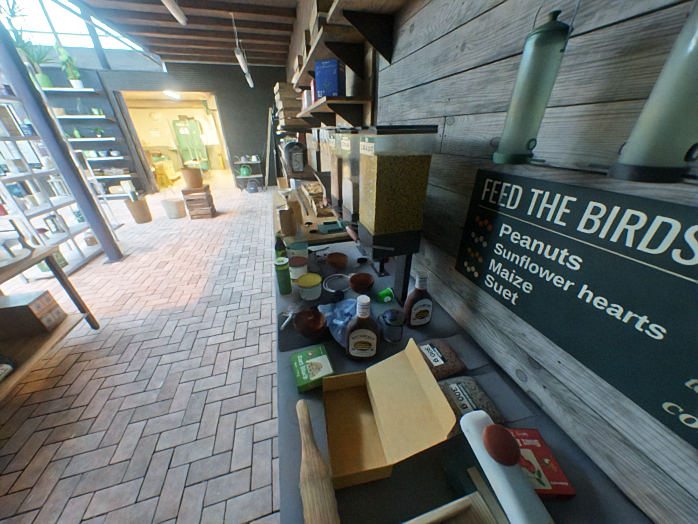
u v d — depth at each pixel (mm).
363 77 1491
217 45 4867
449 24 771
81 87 5359
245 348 1925
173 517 1083
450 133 837
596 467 552
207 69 6041
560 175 529
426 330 937
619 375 471
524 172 604
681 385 395
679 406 400
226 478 1202
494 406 659
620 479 502
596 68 448
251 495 1143
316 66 1423
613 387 490
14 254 1546
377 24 1069
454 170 841
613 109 434
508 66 607
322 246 1637
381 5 984
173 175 8965
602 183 462
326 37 1309
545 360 620
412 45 972
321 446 598
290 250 1445
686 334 382
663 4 364
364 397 704
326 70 1414
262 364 1793
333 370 748
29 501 1137
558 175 532
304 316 956
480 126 713
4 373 1491
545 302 591
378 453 581
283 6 3555
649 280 414
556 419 615
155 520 1075
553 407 619
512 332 705
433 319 991
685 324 382
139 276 2935
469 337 902
